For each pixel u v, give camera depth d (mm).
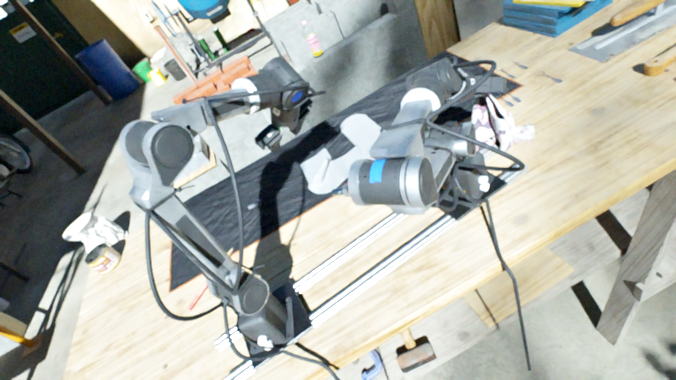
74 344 960
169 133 480
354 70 2408
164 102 4960
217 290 650
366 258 786
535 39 1097
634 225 1114
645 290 1035
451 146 637
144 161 503
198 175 2384
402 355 1075
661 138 710
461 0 3547
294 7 3094
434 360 1072
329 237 870
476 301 1130
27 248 3506
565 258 1127
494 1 3267
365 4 2569
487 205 713
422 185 439
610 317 1200
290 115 723
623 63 887
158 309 928
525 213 713
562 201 700
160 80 5577
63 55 5492
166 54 6130
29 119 3898
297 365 680
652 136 721
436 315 1160
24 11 5091
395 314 674
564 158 765
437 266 708
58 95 6926
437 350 1088
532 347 1327
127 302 994
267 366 702
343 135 1141
